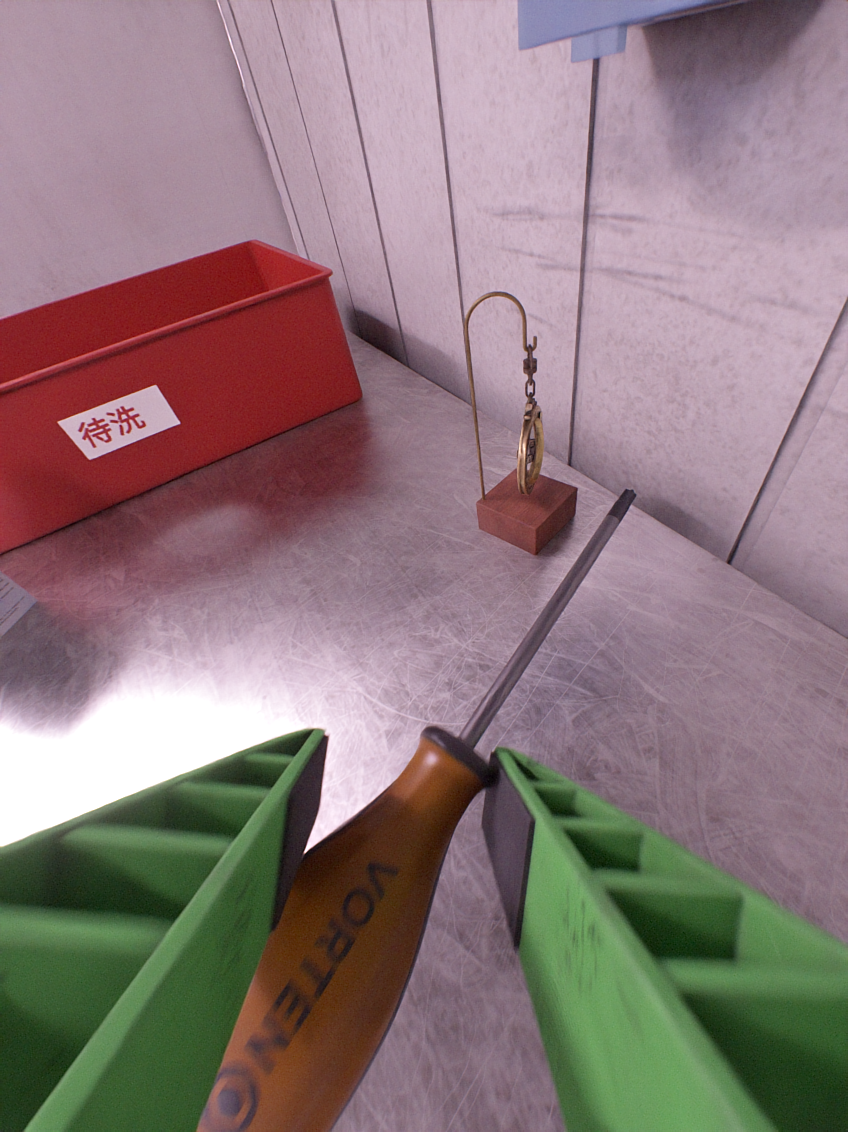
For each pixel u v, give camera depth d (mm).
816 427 262
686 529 386
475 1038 185
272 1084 65
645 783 239
